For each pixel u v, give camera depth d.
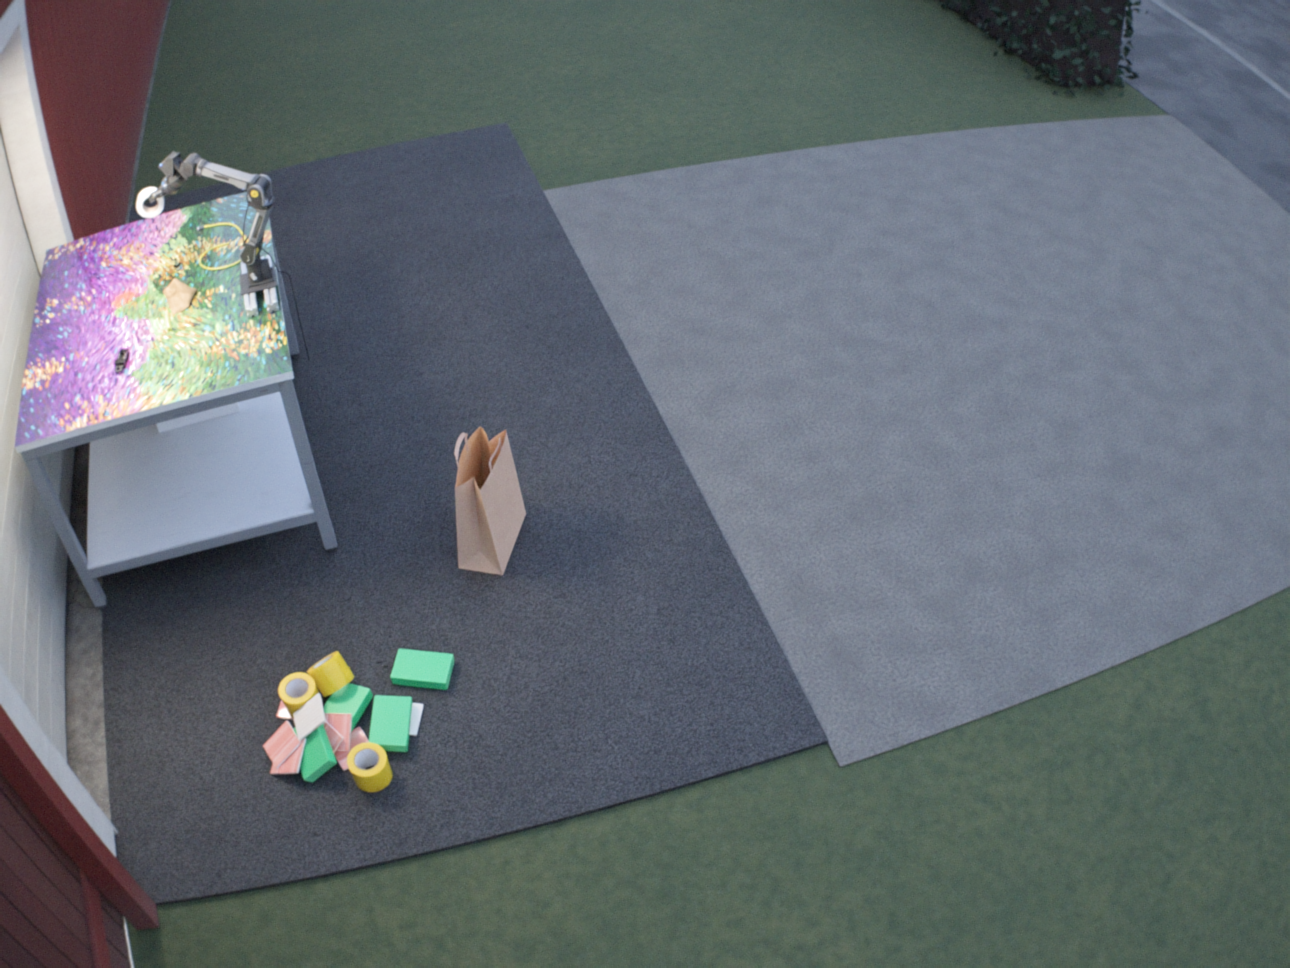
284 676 3.802
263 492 4.130
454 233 5.839
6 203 3.987
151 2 7.919
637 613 4.006
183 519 4.030
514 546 4.244
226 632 3.940
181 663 3.832
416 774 3.525
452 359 5.064
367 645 3.906
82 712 3.651
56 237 4.362
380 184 6.258
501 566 4.121
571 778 3.518
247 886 3.197
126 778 3.462
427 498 4.431
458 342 5.154
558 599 4.056
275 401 4.512
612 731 3.647
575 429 4.711
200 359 3.684
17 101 3.856
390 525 4.327
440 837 3.357
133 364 3.679
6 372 3.765
